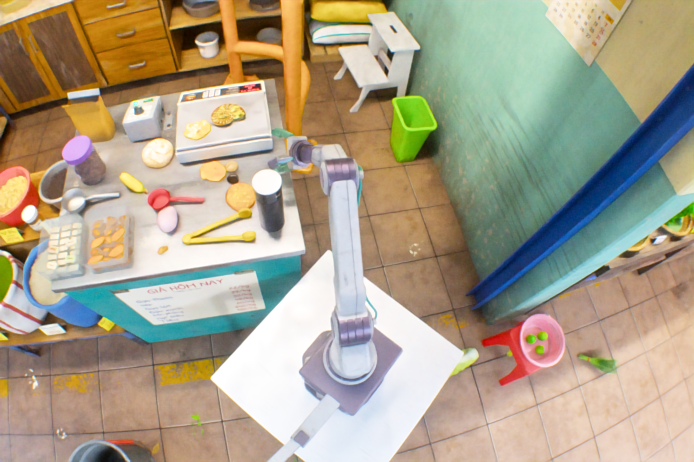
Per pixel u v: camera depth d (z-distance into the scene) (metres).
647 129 0.783
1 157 2.046
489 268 1.853
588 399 1.704
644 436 1.608
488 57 1.523
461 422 1.629
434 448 1.566
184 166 1.130
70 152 0.960
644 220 0.865
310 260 1.936
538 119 1.304
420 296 1.901
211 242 1.024
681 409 1.681
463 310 1.886
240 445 1.502
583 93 1.051
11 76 1.852
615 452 1.569
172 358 1.641
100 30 1.865
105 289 1.015
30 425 1.373
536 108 1.301
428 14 1.957
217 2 2.062
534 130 1.341
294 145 0.968
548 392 1.715
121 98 2.347
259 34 2.489
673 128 0.708
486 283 1.787
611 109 0.953
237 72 2.263
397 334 1.122
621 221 0.948
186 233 1.029
